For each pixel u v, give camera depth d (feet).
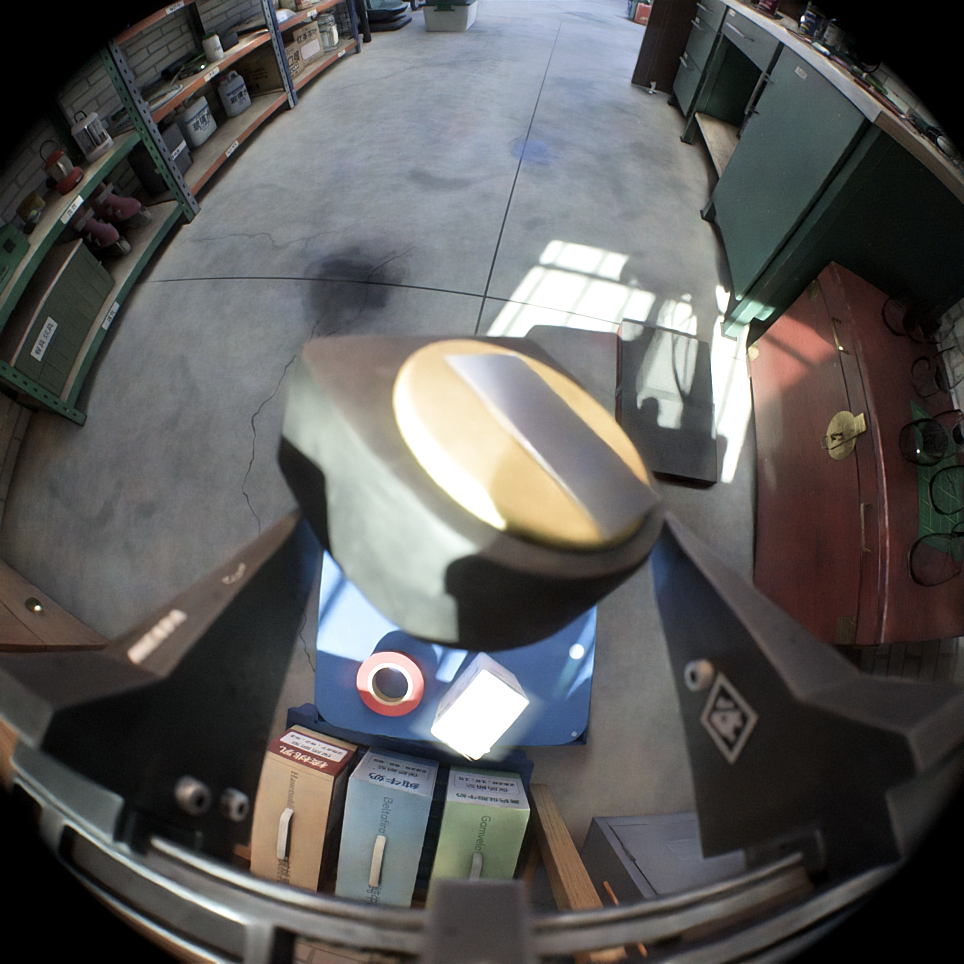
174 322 3.532
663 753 2.616
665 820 2.297
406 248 3.780
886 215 1.653
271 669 0.245
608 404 3.370
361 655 1.243
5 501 2.880
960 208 1.114
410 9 7.153
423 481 0.200
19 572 2.683
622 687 2.772
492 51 5.627
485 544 0.192
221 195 4.131
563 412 0.279
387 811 1.737
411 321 3.531
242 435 3.207
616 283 3.738
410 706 1.148
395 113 4.647
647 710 2.720
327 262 3.724
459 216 3.930
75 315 2.802
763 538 2.892
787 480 2.697
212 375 3.358
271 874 1.526
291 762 1.787
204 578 0.215
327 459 0.223
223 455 3.155
